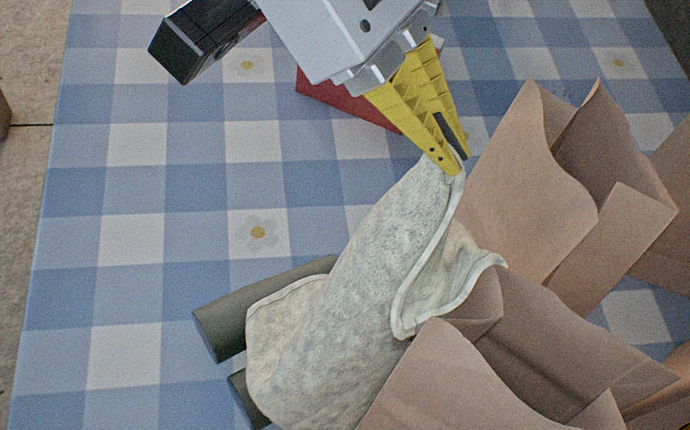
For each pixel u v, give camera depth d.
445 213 0.399
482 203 0.549
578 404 0.440
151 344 0.578
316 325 0.448
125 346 0.574
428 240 0.389
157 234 0.640
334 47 0.289
